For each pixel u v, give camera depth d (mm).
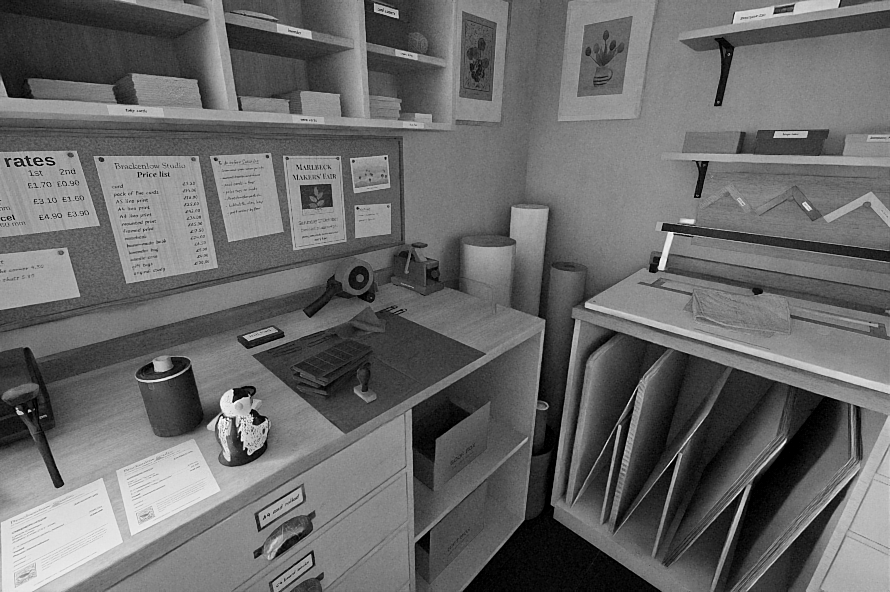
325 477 690
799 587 1048
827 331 1010
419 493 1080
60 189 784
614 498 1319
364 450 744
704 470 1607
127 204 865
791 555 1294
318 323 1118
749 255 1427
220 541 574
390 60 1057
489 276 1500
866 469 842
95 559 484
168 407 652
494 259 1480
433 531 1130
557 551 1424
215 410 753
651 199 1602
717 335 984
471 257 1502
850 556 898
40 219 774
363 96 948
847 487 916
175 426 667
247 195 1038
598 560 1394
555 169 1850
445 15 1097
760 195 1350
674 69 1445
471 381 1416
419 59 1063
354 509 763
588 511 1442
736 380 1520
